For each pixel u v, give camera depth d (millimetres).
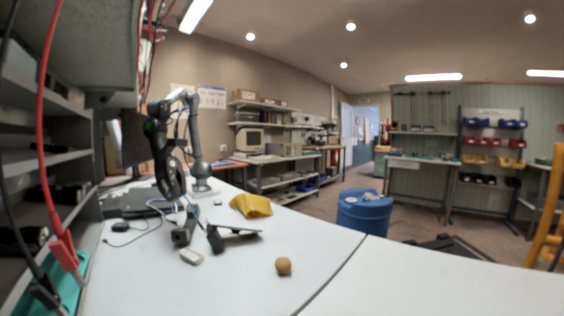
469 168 1522
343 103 4589
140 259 284
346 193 1058
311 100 3702
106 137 1025
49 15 88
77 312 99
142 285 216
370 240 416
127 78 433
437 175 1910
